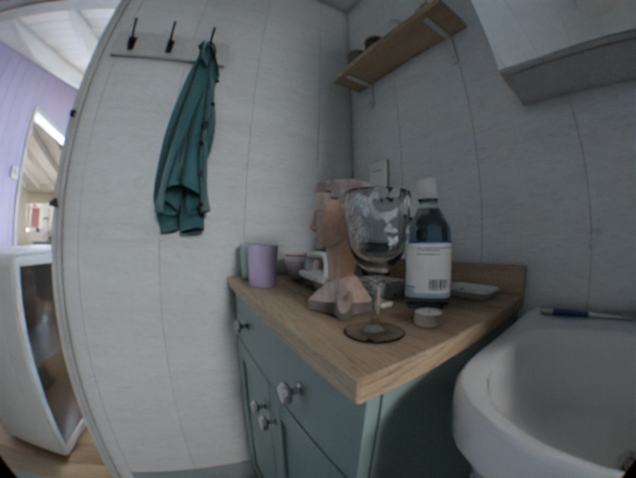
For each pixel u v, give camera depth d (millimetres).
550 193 359
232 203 719
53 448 355
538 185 381
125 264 556
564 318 271
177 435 568
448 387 262
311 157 858
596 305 259
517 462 81
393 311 369
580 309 287
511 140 428
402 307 390
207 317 666
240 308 637
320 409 263
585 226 294
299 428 313
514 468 80
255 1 748
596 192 272
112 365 504
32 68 745
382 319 331
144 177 589
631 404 99
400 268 694
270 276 554
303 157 842
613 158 234
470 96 507
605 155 248
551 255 355
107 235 533
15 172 847
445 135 585
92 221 510
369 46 713
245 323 569
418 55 640
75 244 480
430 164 633
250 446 646
